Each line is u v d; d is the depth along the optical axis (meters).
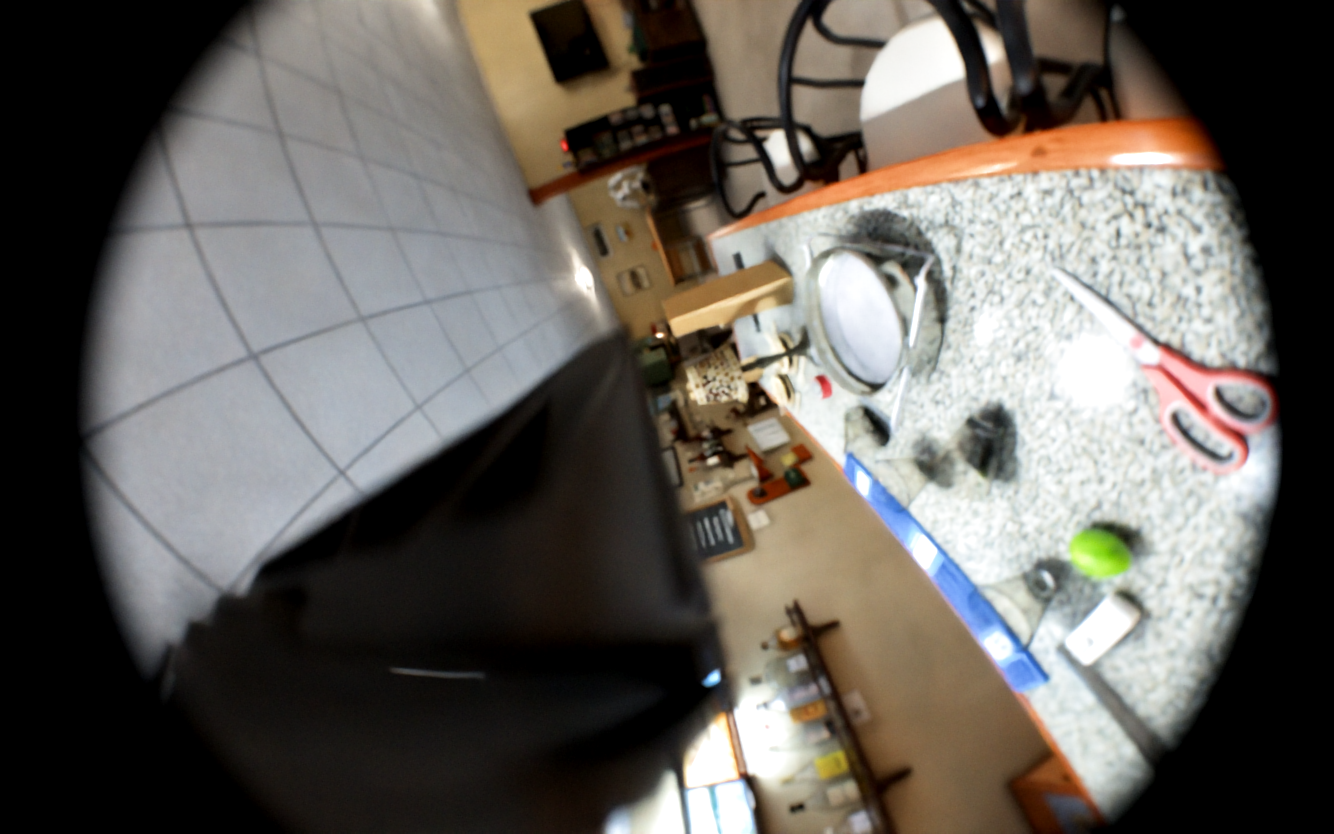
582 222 5.298
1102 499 0.126
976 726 0.482
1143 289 0.069
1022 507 0.223
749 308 0.683
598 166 2.359
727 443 2.458
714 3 1.164
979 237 0.193
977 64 0.118
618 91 2.025
